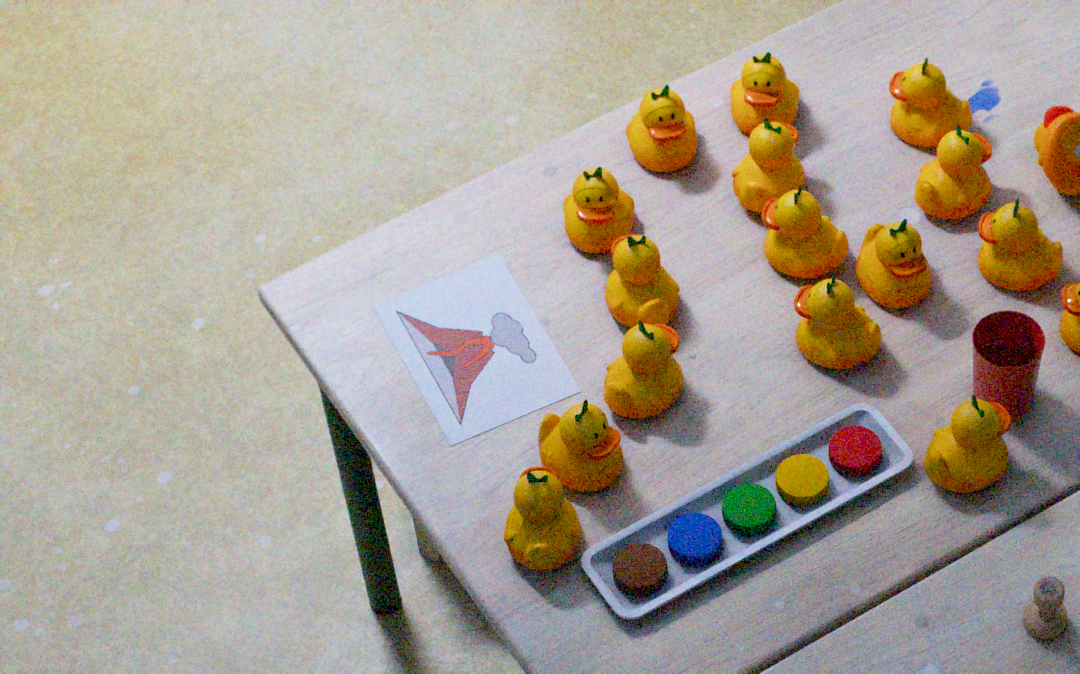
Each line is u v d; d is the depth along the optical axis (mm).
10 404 3588
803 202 2866
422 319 2895
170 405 3586
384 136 3839
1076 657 2676
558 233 2960
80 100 3883
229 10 3977
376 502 3228
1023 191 2994
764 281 2924
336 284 2922
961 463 2748
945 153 2918
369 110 3866
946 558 2740
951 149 2914
